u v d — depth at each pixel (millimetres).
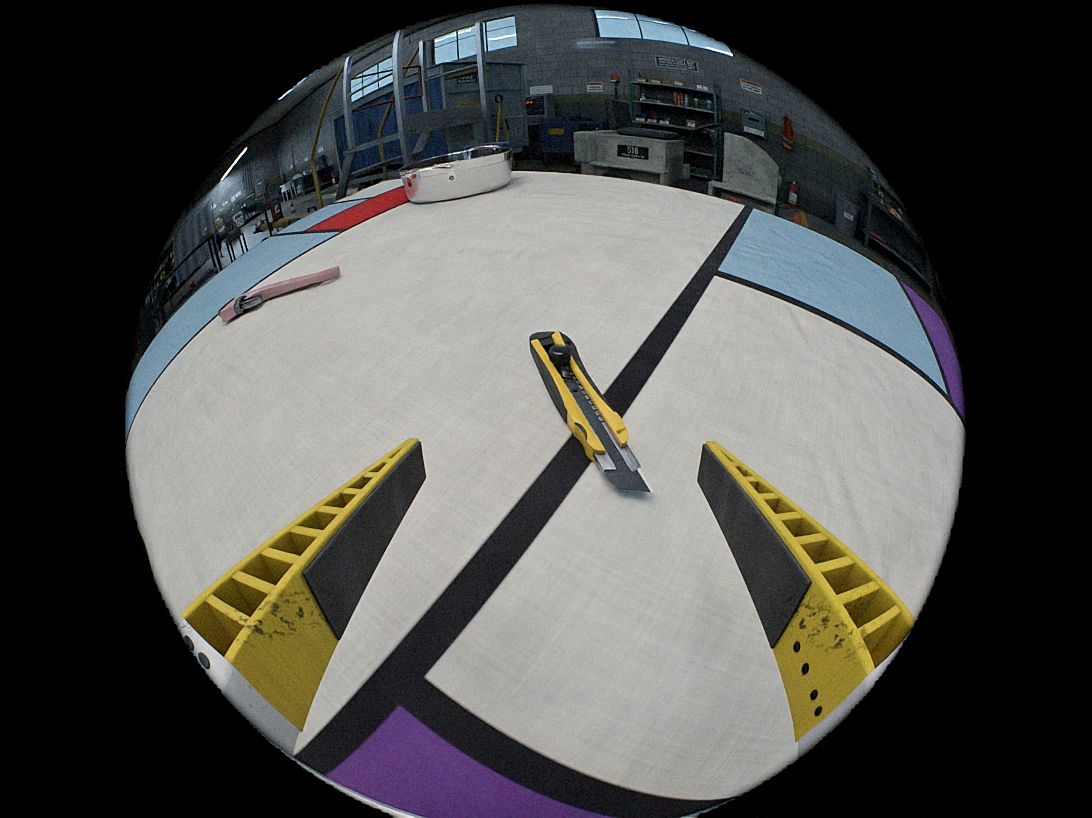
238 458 233
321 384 286
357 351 314
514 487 209
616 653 144
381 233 579
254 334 378
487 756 111
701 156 4421
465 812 84
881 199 2625
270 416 264
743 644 137
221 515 196
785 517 75
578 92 4526
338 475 220
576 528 190
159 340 533
